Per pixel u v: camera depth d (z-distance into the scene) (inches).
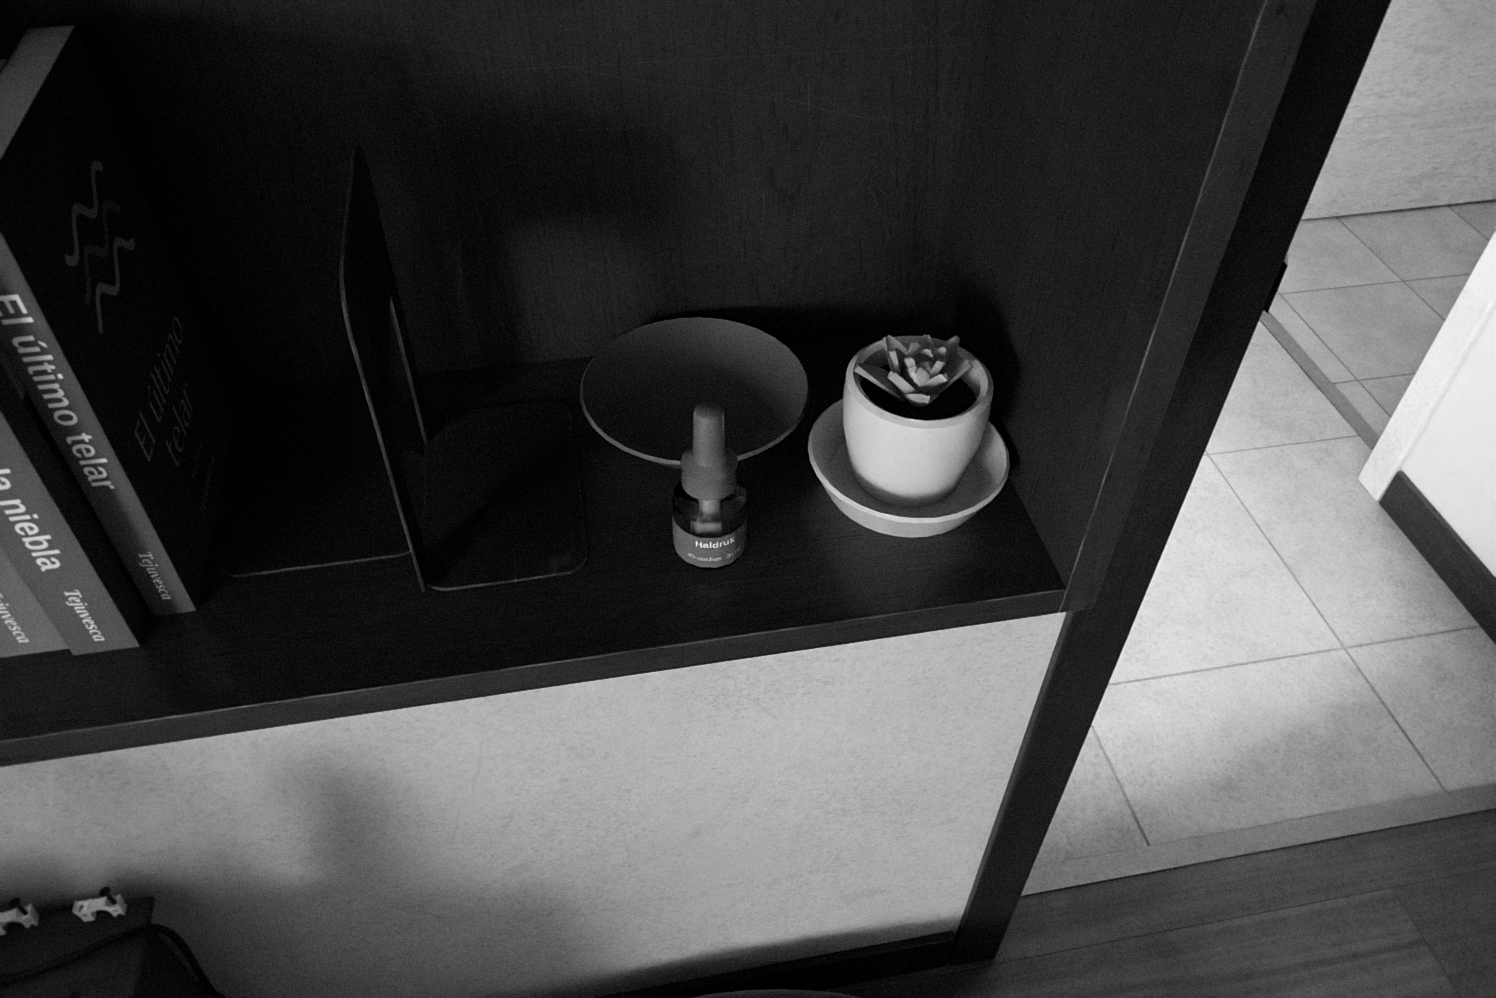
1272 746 64.12
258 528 21.18
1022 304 20.99
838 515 21.80
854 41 21.25
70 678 18.78
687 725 36.78
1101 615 35.94
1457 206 107.10
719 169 22.58
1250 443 82.49
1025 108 19.83
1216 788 62.13
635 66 20.78
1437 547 73.29
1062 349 19.54
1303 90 23.64
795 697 36.85
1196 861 58.92
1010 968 54.86
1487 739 64.73
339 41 19.47
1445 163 103.08
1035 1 18.94
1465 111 99.95
